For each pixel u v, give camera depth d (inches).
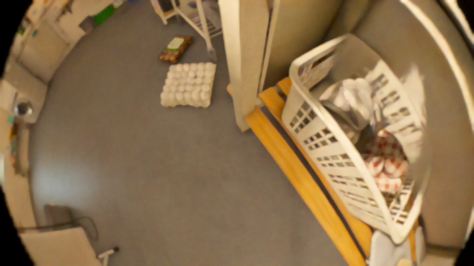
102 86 32.49
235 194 25.22
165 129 28.48
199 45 34.86
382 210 7.69
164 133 28.25
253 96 16.15
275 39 15.53
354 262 13.54
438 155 9.20
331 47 12.25
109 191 24.29
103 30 44.37
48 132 28.20
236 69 10.98
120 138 27.89
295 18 13.51
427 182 7.80
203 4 27.75
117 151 27.02
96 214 22.11
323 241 22.11
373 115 12.80
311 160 18.59
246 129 27.80
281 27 13.96
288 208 24.42
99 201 23.28
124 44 37.54
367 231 15.08
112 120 29.17
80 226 19.88
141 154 26.98
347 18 13.76
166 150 27.30
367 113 12.85
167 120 29.02
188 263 20.91
